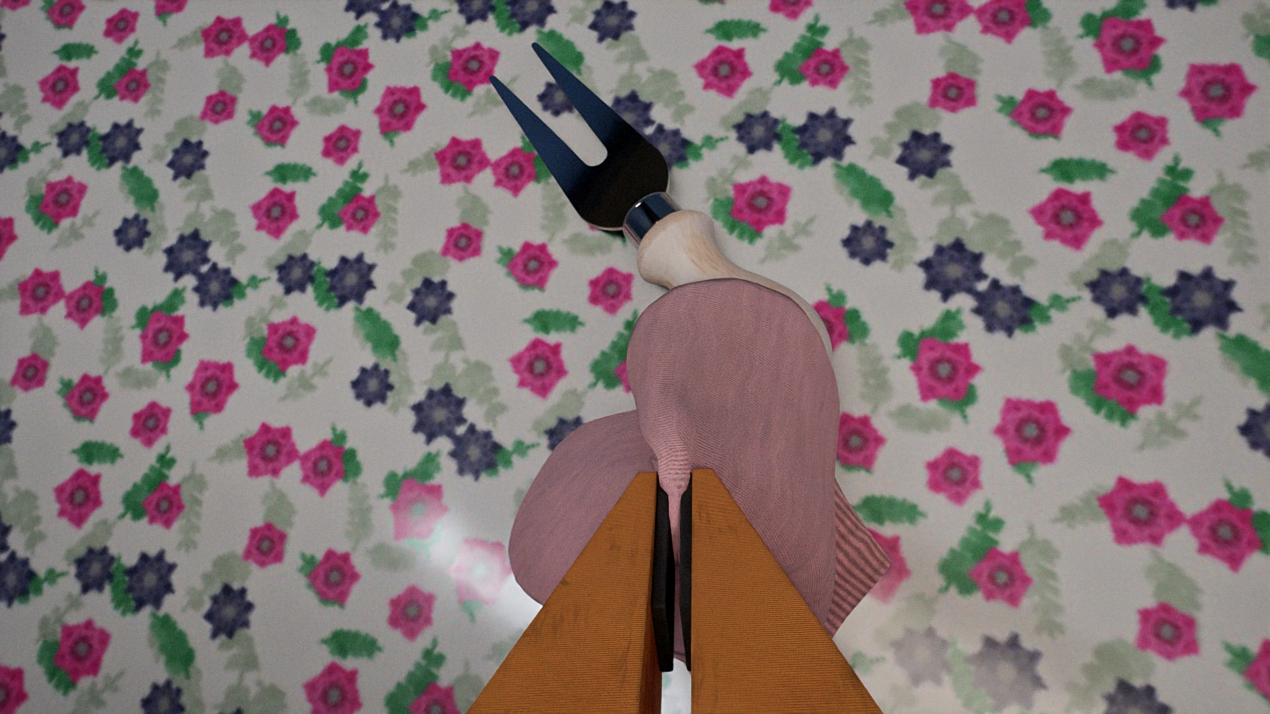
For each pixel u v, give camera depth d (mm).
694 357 178
